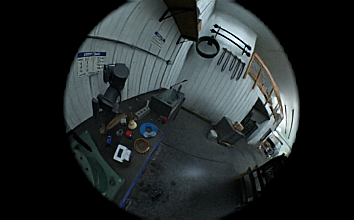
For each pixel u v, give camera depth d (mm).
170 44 814
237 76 1609
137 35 283
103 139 197
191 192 463
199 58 1834
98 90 248
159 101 647
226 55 1493
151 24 272
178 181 631
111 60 244
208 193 430
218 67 1802
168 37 645
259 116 2596
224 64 1620
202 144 1612
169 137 1424
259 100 1815
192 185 597
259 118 2547
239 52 1224
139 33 279
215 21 801
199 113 2770
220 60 1661
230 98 2128
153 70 907
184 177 725
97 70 159
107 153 158
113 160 157
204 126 2454
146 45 475
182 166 922
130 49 348
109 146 198
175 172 775
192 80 2269
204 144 1636
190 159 1111
